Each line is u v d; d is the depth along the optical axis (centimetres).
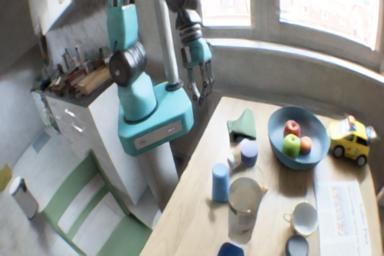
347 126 48.0
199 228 48.6
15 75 205.6
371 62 57.2
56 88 134.3
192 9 40.2
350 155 47.6
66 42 180.1
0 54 139.0
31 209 130.1
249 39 98.3
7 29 129.4
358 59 63.1
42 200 151.9
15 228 114.5
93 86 98.3
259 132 72.6
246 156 27.7
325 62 68.7
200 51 39.7
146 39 122.2
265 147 66.0
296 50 78.5
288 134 60.7
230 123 78.7
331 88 75.4
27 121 252.4
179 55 116.8
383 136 60.8
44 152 228.5
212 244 44.4
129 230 80.1
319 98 82.6
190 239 46.5
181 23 38.0
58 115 155.2
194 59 40.1
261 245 41.0
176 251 44.4
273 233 42.4
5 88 183.6
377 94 55.8
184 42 40.5
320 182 47.8
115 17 44.8
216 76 112.0
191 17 37.6
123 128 61.1
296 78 85.6
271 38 90.7
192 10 40.8
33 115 267.6
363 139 41.9
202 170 64.1
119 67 52.3
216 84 109.9
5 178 172.6
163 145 74.4
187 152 167.5
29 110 255.4
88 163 65.8
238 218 34.3
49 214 48.1
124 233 78.9
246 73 100.7
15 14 131.6
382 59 49.7
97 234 123.8
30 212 128.0
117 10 43.7
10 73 191.2
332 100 78.0
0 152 179.5
